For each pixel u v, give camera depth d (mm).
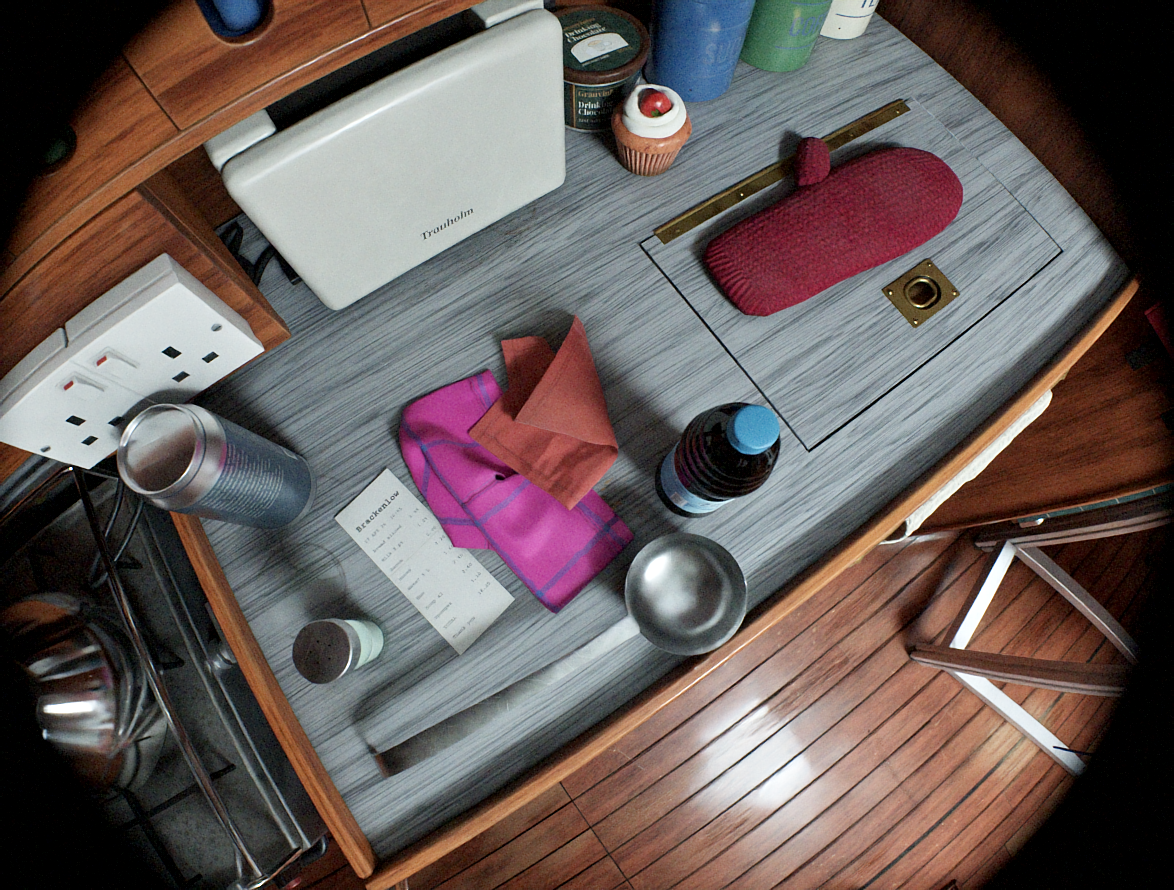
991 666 933
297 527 417
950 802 1126
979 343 457
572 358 422
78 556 461
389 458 431
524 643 394
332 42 220
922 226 461
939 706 1188
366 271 424
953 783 1138
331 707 381
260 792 397
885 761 1159
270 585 405
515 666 390
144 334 259
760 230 464
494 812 344
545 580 395
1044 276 478
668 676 379
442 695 384
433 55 316
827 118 526
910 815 1122
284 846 398
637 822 1134
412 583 404
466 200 422
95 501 472
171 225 247
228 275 301
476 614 398
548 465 422
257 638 394
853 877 1088
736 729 1186
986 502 914
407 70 311
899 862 1092
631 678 387
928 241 486
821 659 1224
